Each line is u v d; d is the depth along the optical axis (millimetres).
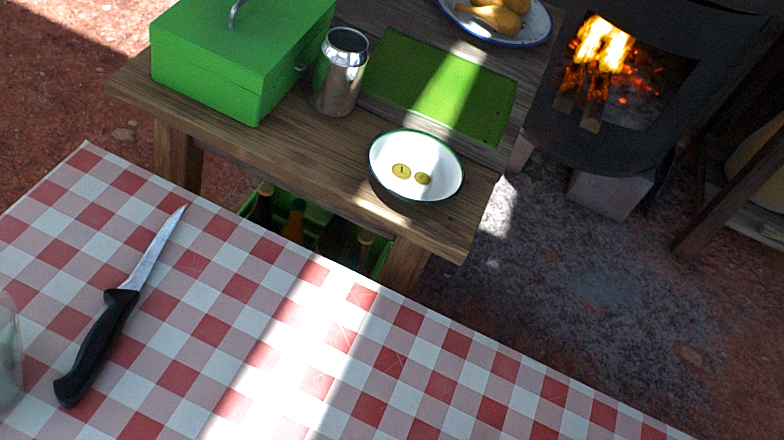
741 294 2033
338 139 919
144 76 899
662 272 2004
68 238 714
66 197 745
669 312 1908
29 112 1762
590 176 2013
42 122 1752
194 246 748
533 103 1850
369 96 995
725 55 1623
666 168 2049
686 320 1905
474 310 1733
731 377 1813
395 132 921
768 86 2275
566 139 1847
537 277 1860
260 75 824
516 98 1089
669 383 1746
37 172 1650
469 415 705
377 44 1082
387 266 992
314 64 1009
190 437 616
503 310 1756
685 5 1505
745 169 1822
